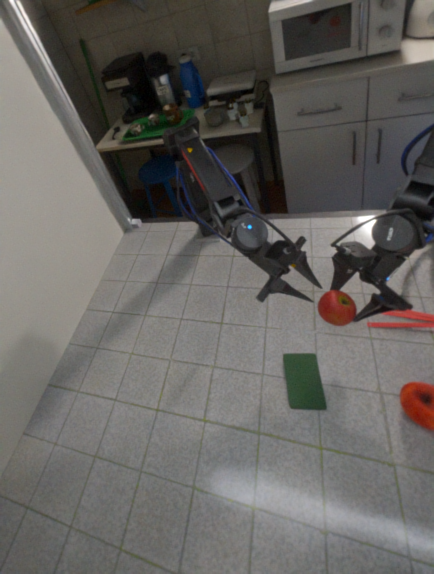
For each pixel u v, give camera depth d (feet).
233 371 2.446
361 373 2.183
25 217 2.724
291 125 4.844
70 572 1.883
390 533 1.629
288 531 1.741
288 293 2.191
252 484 1.929
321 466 1.896
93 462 2.275
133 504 2.030
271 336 2.557
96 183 3.642
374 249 2.053
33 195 2.815
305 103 4.570
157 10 5.866
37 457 2.413
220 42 5.914
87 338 3.076
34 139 2.863
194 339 2.736
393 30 3.992
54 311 2.958
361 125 4.546
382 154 4.734
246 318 2.735
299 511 1.785
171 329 2.874
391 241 1.818
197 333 2.769
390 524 1.651
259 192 7.083
